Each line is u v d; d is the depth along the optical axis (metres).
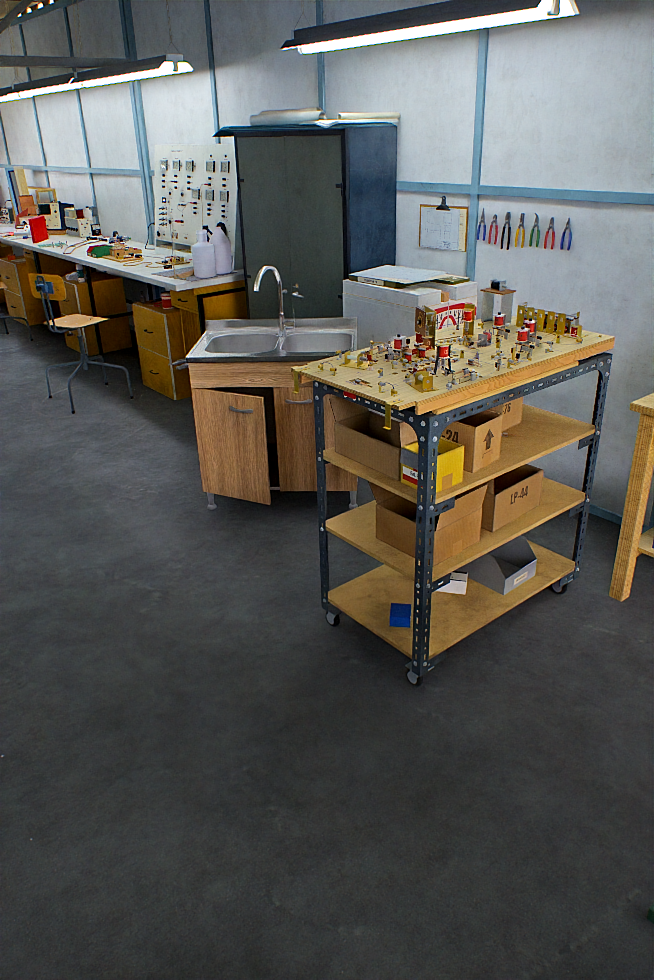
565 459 3.751
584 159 3.187
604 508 3.655
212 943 1.792
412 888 1.909
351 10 3.952
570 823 2.072
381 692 2.578
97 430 4.938
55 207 7.277
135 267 5.425
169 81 5.550
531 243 3.500
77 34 6.474
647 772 2.226
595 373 3.465
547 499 2.827
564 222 3.353
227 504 3.907
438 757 2.305
